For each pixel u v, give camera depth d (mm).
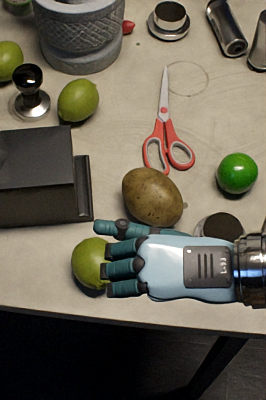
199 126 898
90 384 1480
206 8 989
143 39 981
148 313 756
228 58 967
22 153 729
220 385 1488
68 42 865
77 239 802
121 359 1515
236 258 462
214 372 1164
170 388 1482
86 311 754
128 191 777
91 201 819
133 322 752
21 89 832
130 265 475
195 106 916
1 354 1509
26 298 760
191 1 1031
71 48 878
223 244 478
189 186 847
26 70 831
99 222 497
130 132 888
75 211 782
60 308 755
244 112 914
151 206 764
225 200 838
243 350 1534
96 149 872
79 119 866
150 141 872
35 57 956
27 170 718
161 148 863
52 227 810
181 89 931
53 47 905
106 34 871
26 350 1517
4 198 727
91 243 741
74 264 739
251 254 454
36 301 758
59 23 829
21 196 727
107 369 1501
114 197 835
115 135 885
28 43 971
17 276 774
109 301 762
